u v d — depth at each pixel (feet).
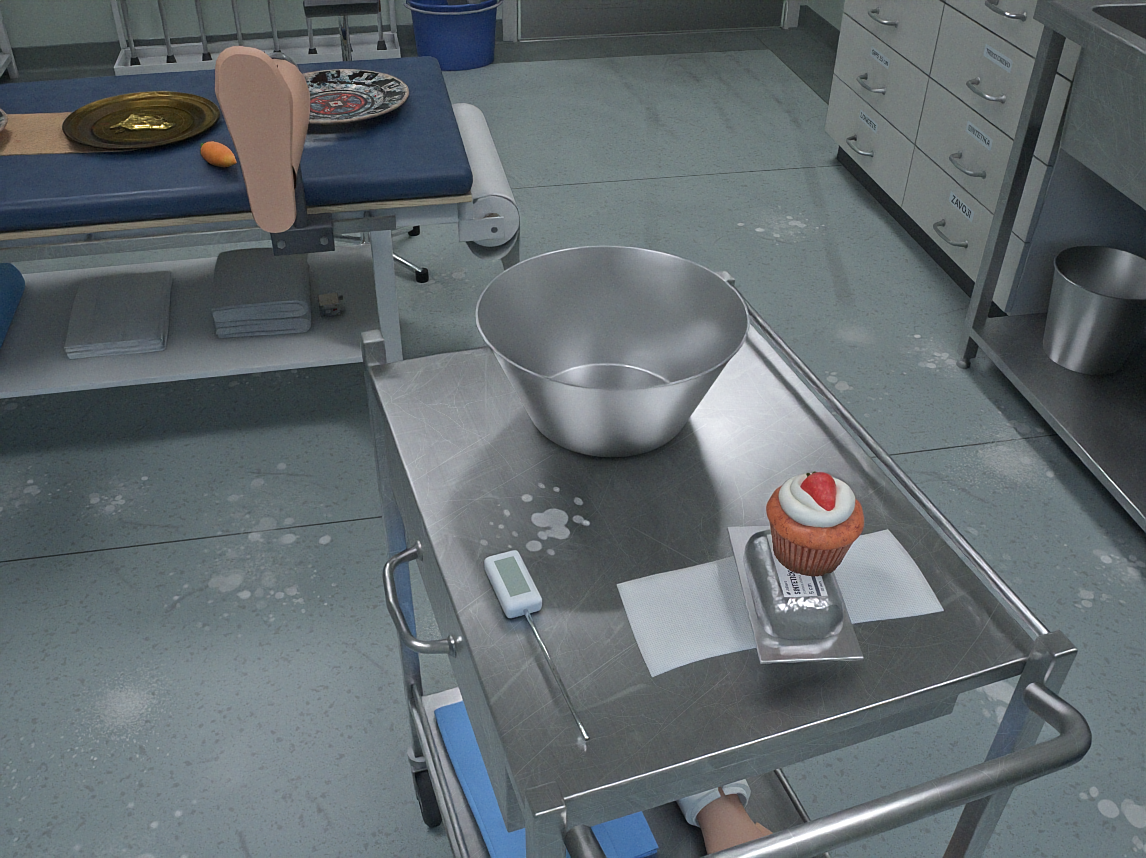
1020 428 8.129
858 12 10.734
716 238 10.513
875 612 2.912
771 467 3.405
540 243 10.388
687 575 3.018
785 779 4.538
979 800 3.104
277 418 8.124
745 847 2.286
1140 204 6.631
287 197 4.512
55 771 5.637
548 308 3.725
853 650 2.684
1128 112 6.610
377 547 7.030
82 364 7.257
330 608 6.598
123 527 7.148
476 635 2.838
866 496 3.298
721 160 12.003
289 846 5.320
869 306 9.526
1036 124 7.481
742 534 3.017
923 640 2.838
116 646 6.330
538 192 11.289
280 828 5.399
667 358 3.748
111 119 6.959
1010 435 8.058
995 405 8.361
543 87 13.764
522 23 15.071
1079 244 8.528
